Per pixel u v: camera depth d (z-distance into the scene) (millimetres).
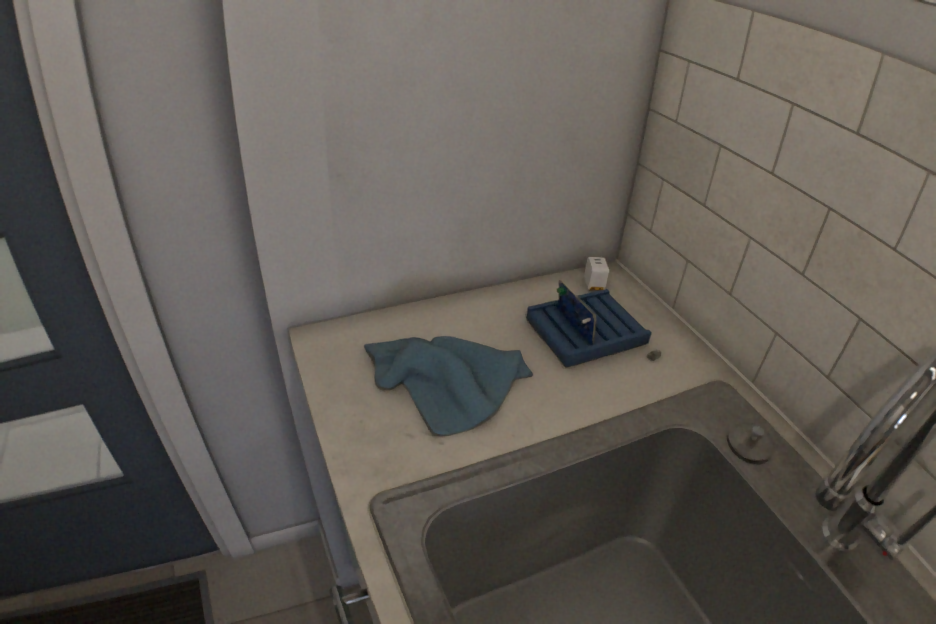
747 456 673
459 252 891
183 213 848
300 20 583
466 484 632
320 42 609
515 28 697
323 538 1439
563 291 836
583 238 986
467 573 715
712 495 713
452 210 837
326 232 770
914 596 508
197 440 1119
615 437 700
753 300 759
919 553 551
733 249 774
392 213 797
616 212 981
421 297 914
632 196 962
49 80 617
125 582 1306
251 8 551
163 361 972
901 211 518
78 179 718
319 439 672
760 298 746
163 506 1242
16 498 1047
